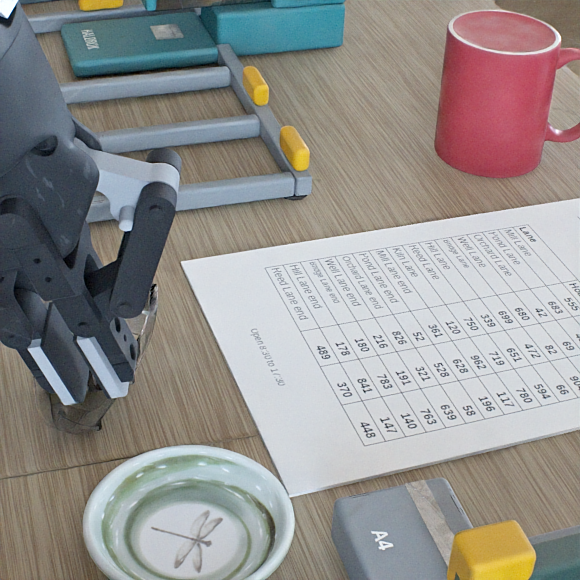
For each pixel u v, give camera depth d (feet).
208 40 3.167
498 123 2.635
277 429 1.979
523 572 1.522
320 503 1.854
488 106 2.617
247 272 2.356
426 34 3.403
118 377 1.437
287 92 3.051
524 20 2.715
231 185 2.539
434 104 3.026
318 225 2.526
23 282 1.387
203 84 3.011
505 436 1.981
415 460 1.927
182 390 2.068
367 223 2.540
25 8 3.476
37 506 1.825
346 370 2.114
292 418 2.003
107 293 1.328
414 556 1.640
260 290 2.307
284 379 2.087
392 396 2.059
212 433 1.980
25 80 1.102
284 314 2.245
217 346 2.174
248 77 2.864
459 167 2.737
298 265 2.382
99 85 2.928
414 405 2.041
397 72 3.177
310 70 3.167
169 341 2.181
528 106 2.621
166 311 2.256
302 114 2.951
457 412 2.029
